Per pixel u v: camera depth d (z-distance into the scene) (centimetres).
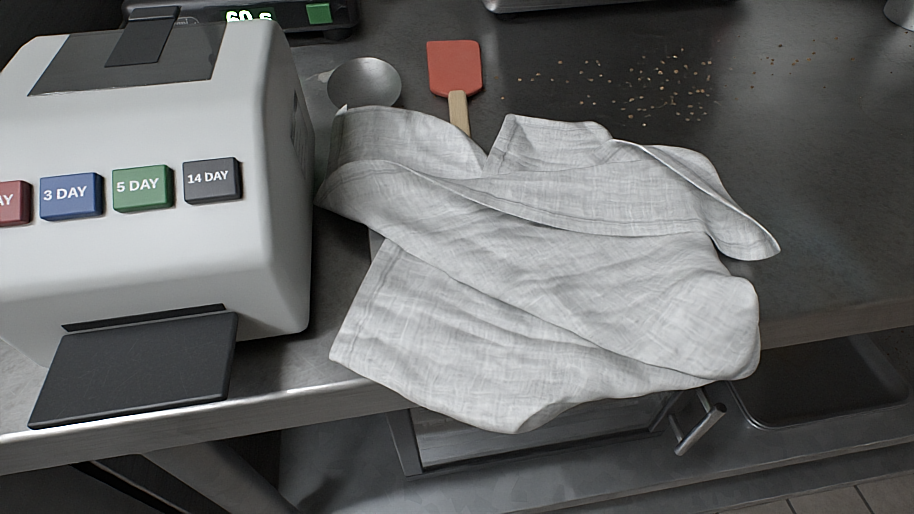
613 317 24.3
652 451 67.6
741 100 40.2
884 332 79.3
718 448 67.8
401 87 39.3
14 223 20.0
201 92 22.4
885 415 70.6
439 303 25.9
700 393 53.0
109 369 20.9
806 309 27.3
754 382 72.7
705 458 67.0
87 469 40.0
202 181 20.7
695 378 23.5
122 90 22.5
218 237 20.7
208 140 21.5
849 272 28.8
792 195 33.0
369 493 64.4
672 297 24.0
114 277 20.2
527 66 43.8
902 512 102.6
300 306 24.2
